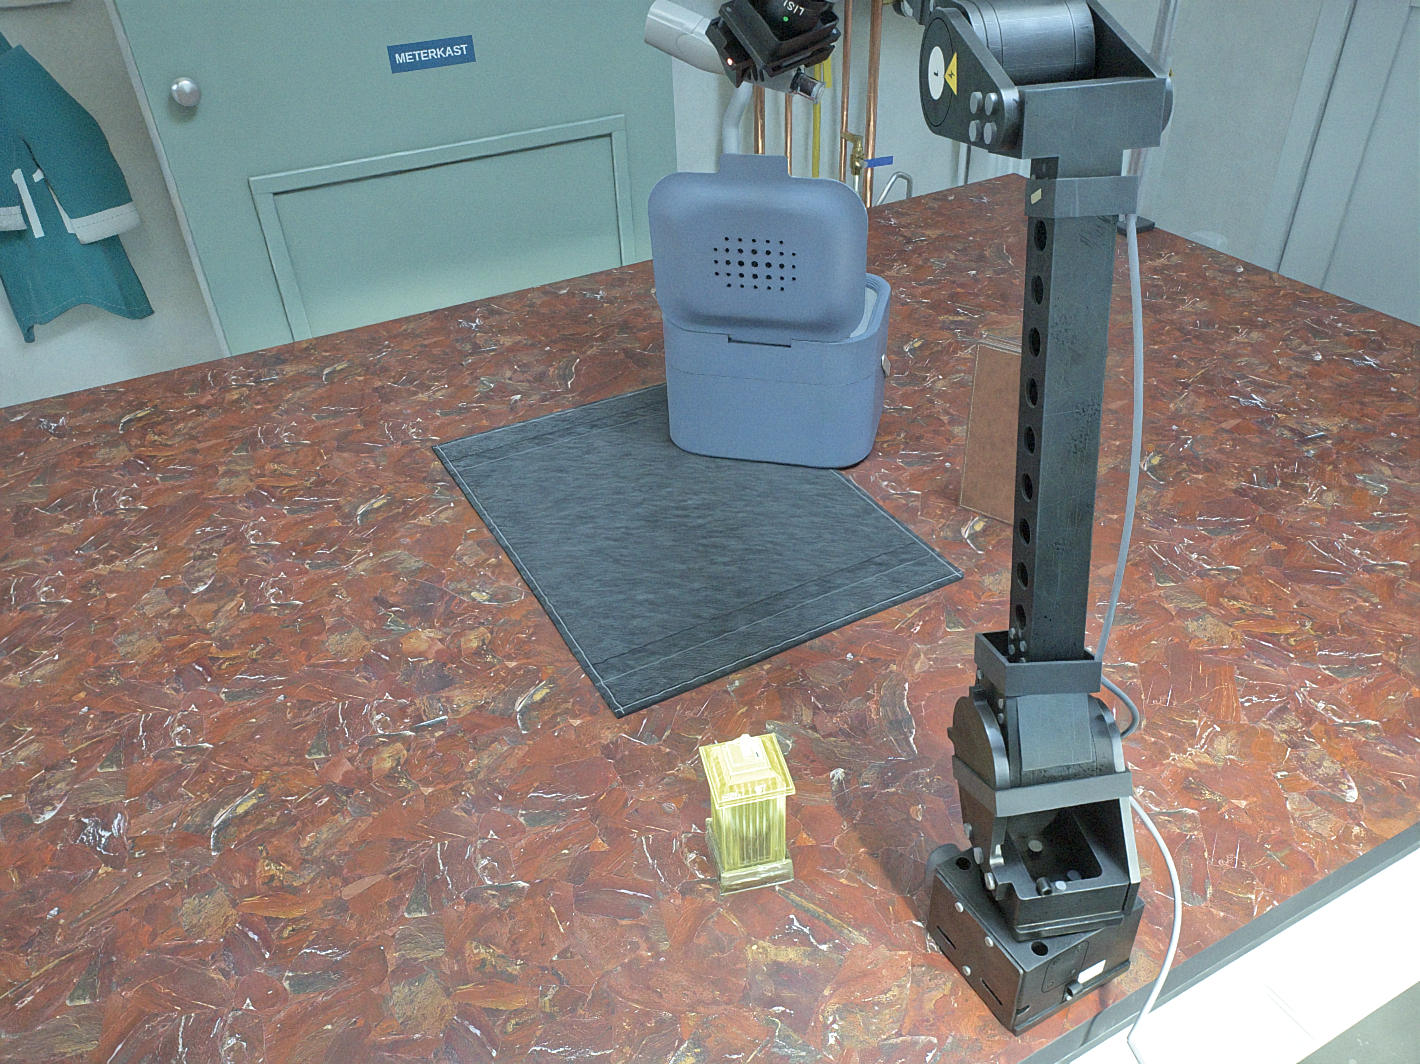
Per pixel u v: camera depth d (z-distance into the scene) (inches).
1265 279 62.91
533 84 64.67
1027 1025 27.23
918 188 98.19
